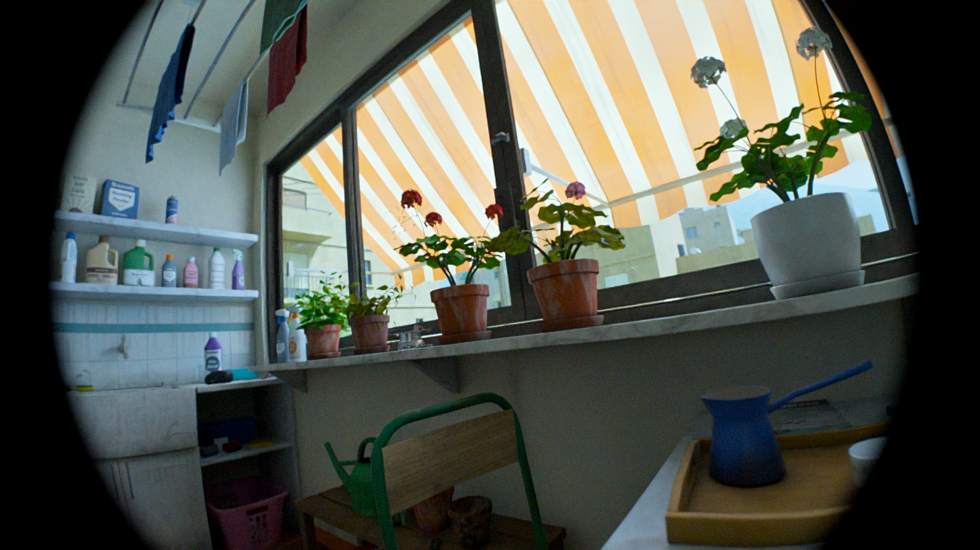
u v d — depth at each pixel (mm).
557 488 1030
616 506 923
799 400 703
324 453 1803
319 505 1298
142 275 1861
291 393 2029
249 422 1999
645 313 947
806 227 529
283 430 2054
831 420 536
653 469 876
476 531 923
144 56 1887
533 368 1105
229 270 2385
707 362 824
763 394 435
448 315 994
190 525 1499
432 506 1034
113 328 1803
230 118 1435
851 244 508
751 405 401
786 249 556
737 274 833
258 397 2300
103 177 1866
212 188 2385
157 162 2130
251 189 2599
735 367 787
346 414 1694
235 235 2234
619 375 948
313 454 1872
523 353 1129
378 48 1733
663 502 413
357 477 1217
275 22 830
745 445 398
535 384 1097
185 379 2049
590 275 840
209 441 1859
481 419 823
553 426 1053
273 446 1899
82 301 1696
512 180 1246
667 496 426
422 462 703
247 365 2350
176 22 1737
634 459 907
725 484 406
